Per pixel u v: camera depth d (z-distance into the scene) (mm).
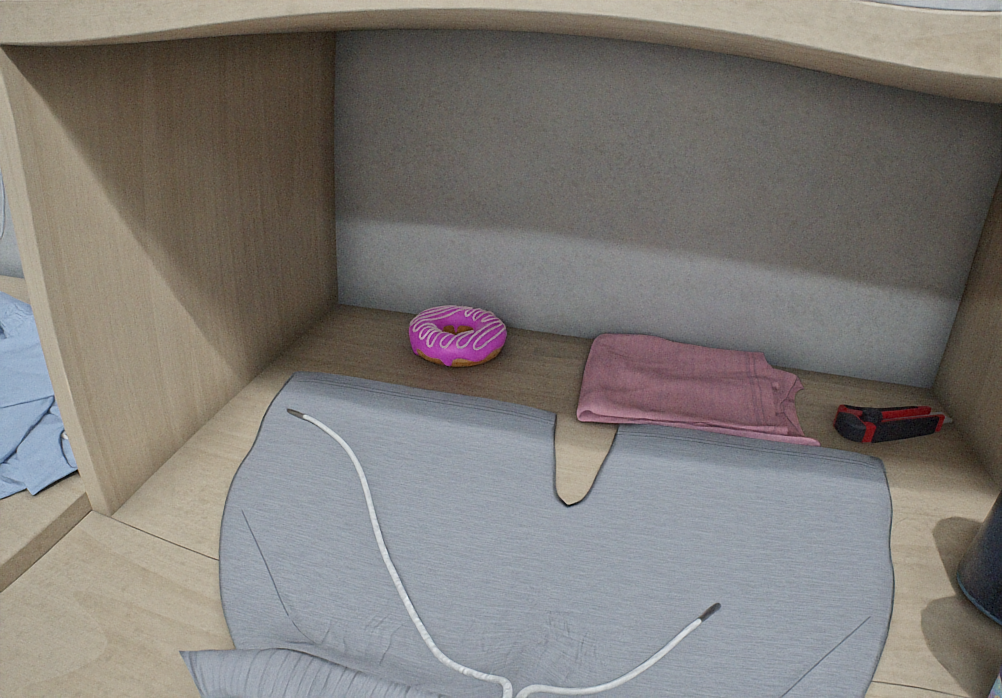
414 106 691
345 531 443
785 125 606
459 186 720
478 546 438
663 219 682
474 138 693
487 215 727
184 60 439
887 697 316
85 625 336
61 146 340
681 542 445
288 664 295
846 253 643
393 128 707
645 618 380
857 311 666
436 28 601
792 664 336
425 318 706
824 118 591
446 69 666
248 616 358
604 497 493
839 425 585
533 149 683
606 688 325
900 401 648
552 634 360
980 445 543
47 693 293
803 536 445
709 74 605
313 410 581
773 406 615
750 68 591
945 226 598
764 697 316
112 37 268
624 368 661
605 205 691
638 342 725
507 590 401
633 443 561
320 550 423
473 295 772
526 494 493
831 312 675
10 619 332
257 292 624
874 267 640
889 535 444
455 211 733
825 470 521
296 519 448
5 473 492
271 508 457
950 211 590
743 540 445
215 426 558
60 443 535
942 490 498
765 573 412
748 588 400
